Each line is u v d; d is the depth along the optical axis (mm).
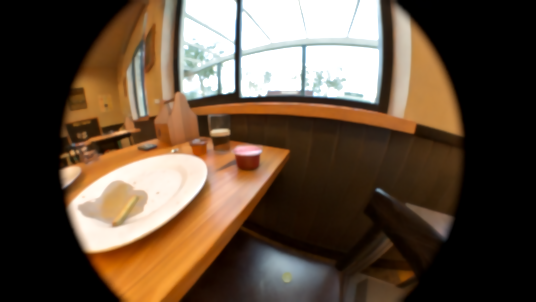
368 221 408
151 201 141
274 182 574
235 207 162
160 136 517
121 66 1590
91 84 1549
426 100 186
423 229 81
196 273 84
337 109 327
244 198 181
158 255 80
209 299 171
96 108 1891
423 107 198
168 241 98
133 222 93
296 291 198
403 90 238
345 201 437
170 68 806
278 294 194
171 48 735
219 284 211
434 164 215
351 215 441
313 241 597
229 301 174
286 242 690
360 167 371
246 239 354
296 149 468
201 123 676
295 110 390
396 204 136
